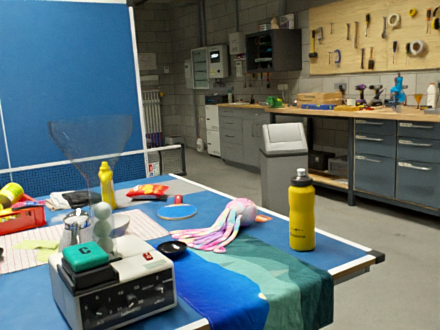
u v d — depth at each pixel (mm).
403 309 2229
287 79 5435
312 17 4880
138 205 1742
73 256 813
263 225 1427
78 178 2374
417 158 3315
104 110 2410
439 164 3180
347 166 4308
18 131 2190
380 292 2412
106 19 2363
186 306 944
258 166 5413
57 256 973
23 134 2204
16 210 1516
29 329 889
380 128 3568
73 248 853
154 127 8214
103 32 2362
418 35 3813
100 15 2344
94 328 828
